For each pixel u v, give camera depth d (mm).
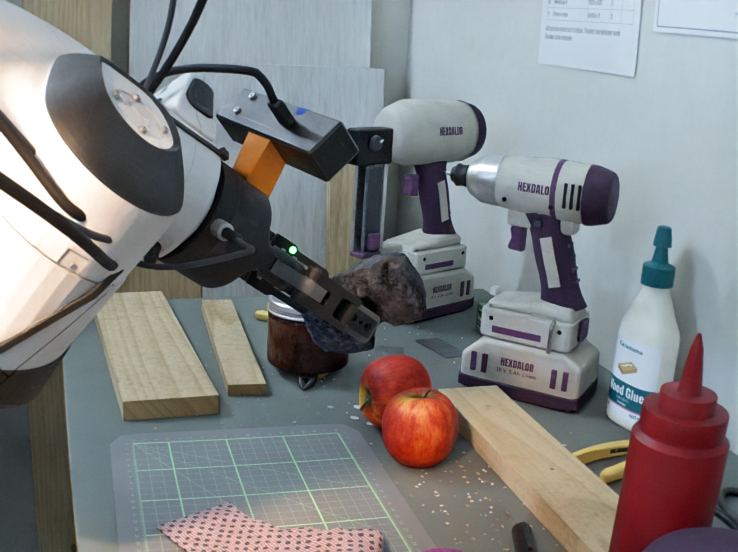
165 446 765
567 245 892
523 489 715
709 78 843
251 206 578
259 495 697
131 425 807
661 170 926
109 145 404
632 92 967
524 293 947
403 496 717
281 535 627
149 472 718
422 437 739
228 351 973
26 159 388
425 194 1153
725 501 712
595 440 837
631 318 850
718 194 842
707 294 863
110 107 412
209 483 709
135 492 685
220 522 645
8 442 1537
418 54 1530
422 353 1041
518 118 1214
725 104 824
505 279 1267
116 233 417
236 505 679
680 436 452
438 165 1137
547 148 1146
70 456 740
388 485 726
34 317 424
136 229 423
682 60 881
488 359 926
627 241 990
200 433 795
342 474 740
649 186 947
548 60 1129
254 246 581
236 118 623
